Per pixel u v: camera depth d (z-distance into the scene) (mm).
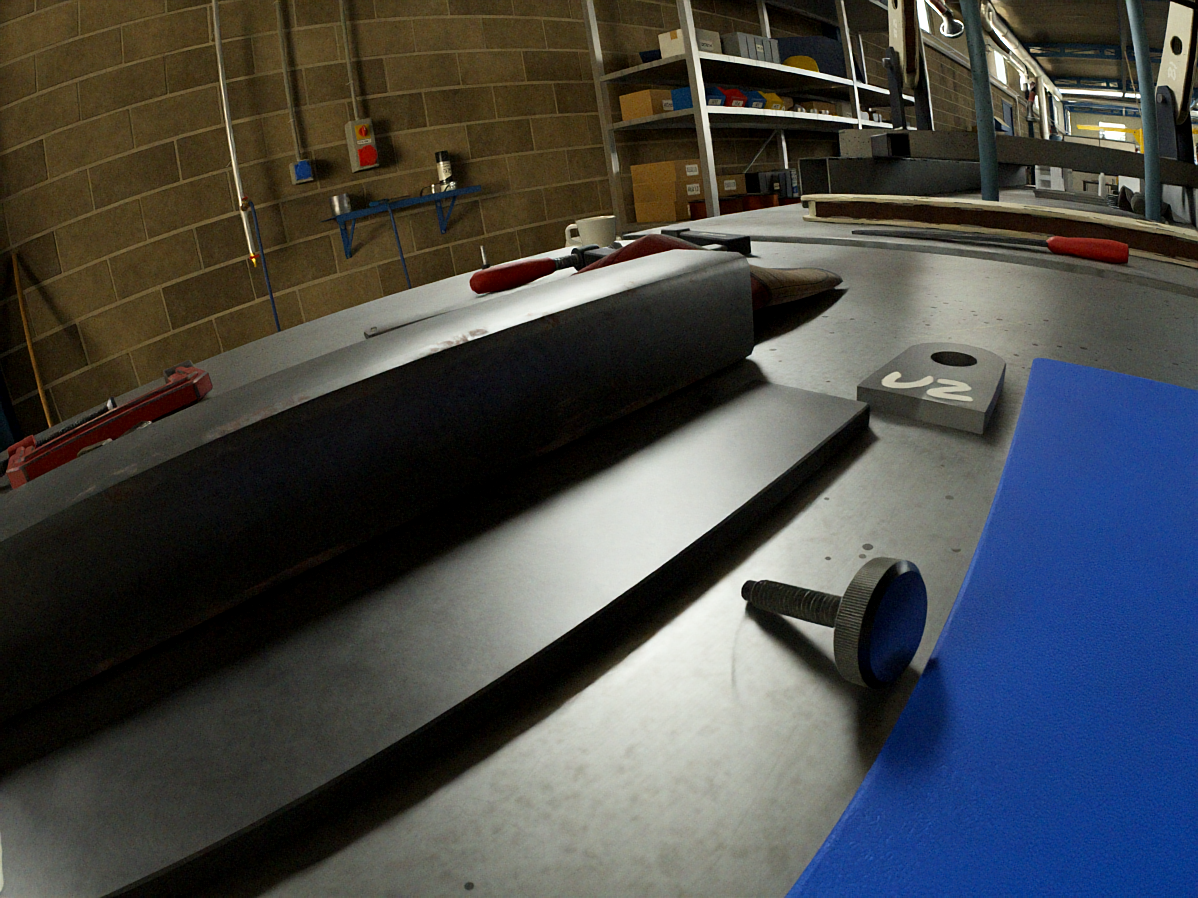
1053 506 153
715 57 2466
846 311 400
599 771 111
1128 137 17980
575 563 164
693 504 183
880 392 240
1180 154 1065
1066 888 57
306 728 115
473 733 124
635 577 154
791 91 3730
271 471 173
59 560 128
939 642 119
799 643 135
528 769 114
